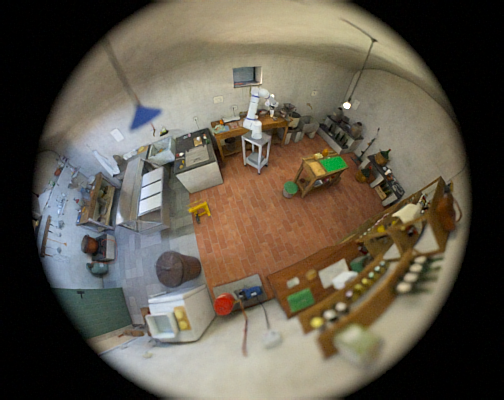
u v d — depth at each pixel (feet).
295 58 5.574
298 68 6.315
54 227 2.601
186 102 6.437
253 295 5.106
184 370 1.334
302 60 5.754
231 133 8.048
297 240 7.261
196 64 4.653
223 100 7.294
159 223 5.696
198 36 2.544
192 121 7.777
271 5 1.069
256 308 5.103
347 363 0.784
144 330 2.495
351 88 7.938
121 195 4.911
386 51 1.475
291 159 10.302
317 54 5.023
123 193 4.966
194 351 2.221
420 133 4.139
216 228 7.652
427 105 2.757
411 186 6.061
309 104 9.125
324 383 0.607
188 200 8.562
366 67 5.237
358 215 7.873
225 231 7.572
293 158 10.361
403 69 2.045
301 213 8.068
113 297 4.203
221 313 4.143
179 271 4.391
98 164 6.192
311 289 3.608
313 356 1.301
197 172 7.279
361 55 3.469
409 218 2.696
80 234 4.677
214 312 5.231
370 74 5.500
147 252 6.730
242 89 6.995
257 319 3.914
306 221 7.805
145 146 7.483
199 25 1.831
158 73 4.124
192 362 1.687
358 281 2.624
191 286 5.982
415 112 3.854
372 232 4.158
